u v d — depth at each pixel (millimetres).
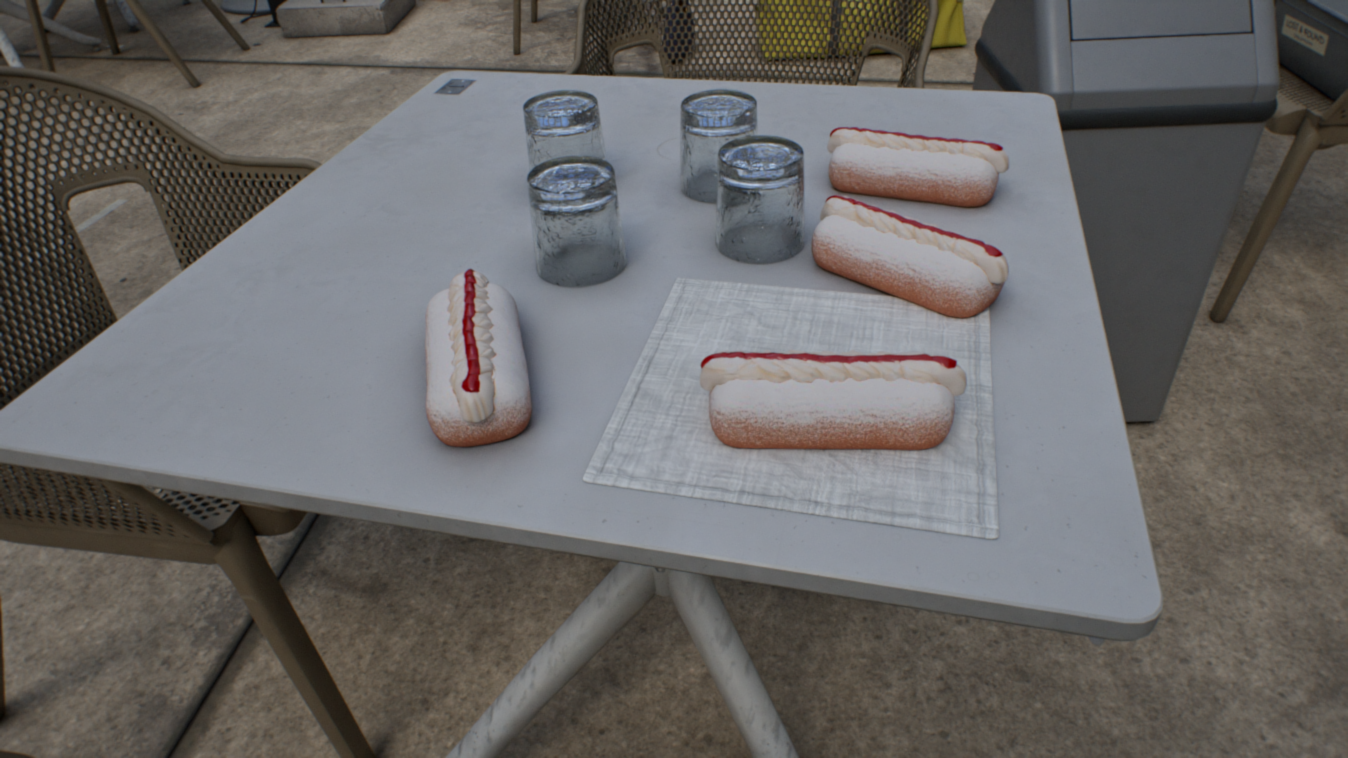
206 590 1495
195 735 1282
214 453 625
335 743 1167
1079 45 1326
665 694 1301
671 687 1310
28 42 4143
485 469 599
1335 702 1245
